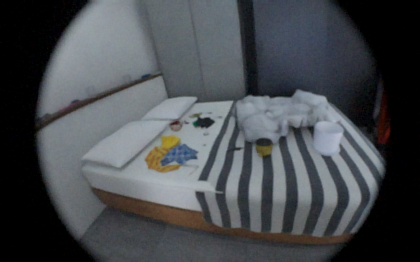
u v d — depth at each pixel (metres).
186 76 2.116
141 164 1.010
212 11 1.675
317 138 0.820
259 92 1.963
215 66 1.977
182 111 1.612
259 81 1.898
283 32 1.576
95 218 1.195
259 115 1.084
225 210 0.787
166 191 0.852
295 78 1.768
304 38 1.545
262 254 0.841
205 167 0.885
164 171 0.908
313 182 0.671
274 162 0.834
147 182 0.873
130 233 1.069
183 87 2.207
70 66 1.192
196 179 0.819
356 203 0.555
